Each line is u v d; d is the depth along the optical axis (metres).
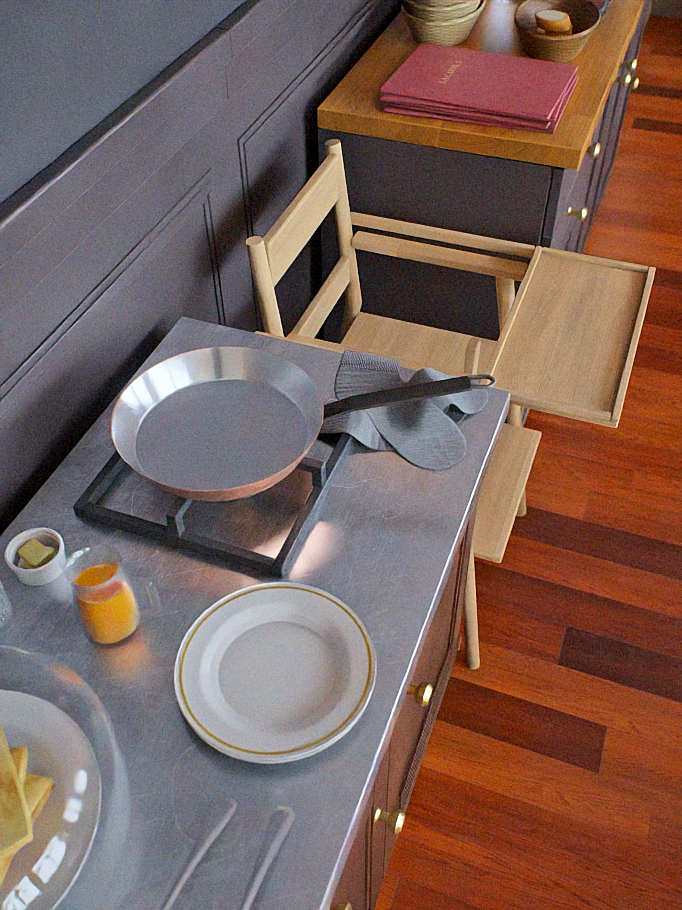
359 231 1.758
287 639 0.978
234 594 1.007
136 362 1.379
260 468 1.097
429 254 1.701
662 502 2.219
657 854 1.636
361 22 1.914
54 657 0.983
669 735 1.794
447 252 1.705
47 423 1.197
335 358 1.333
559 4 1.941
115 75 1.153
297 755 0.872
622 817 1.682
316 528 1.106
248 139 1.541
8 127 0.993
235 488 1.021
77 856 0.817
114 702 0.945
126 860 0.834
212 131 1.429
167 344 1.359
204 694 0.923
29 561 1.039
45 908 0.787
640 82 3.871
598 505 2.214
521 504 2.157
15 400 1.113
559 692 1.860
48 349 1.150
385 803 1.271
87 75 1.100
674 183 3.285
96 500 1.135
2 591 1.045
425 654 1.352
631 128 3.584
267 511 1.126
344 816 0.859
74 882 0.821
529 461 1.879
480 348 1.789
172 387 1.192
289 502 1.136
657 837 1.657
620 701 1.846
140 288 1.337
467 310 1.924
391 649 0.986
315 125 1.832
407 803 1.578
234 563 1.067
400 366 1.435
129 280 1.294
